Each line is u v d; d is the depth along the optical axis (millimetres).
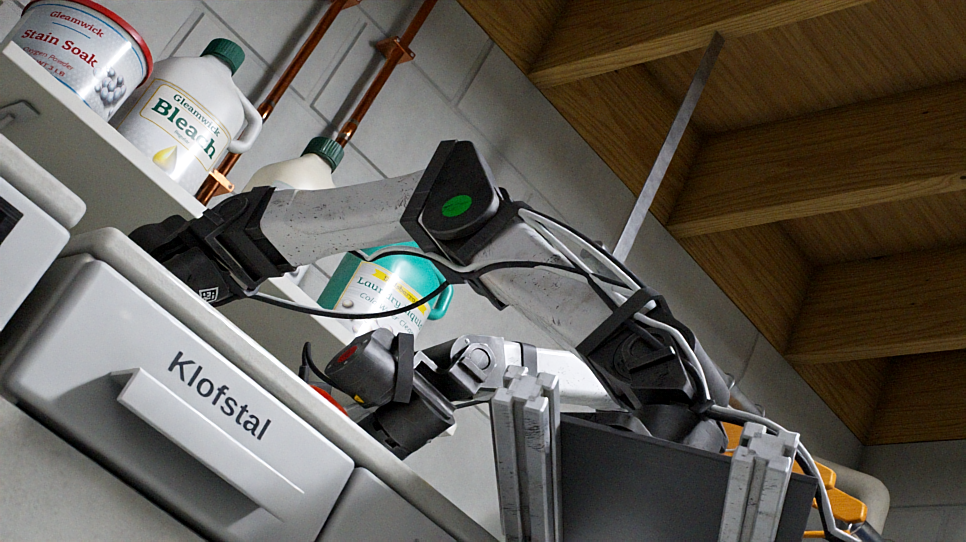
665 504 988
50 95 1518
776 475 852
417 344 2215
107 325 838
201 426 840
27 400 802
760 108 2719
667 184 2717
